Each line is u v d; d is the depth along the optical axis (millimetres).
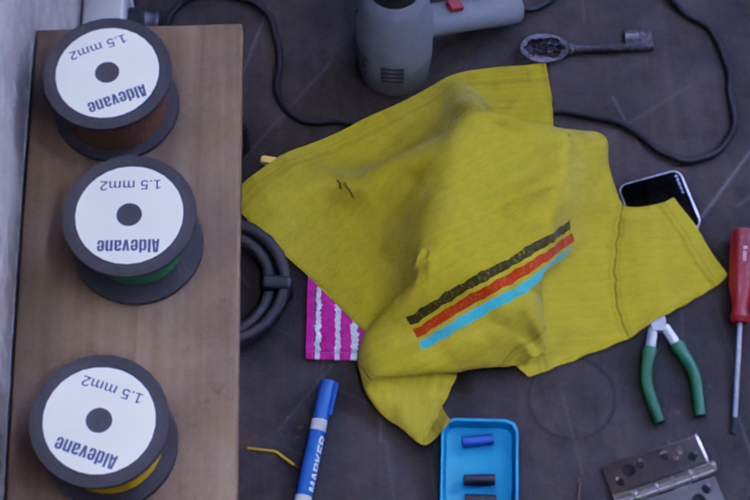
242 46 1444
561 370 1783
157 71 1365
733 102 1903
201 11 1969
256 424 1763
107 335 1332
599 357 1788
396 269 1800
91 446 1237
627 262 1823
